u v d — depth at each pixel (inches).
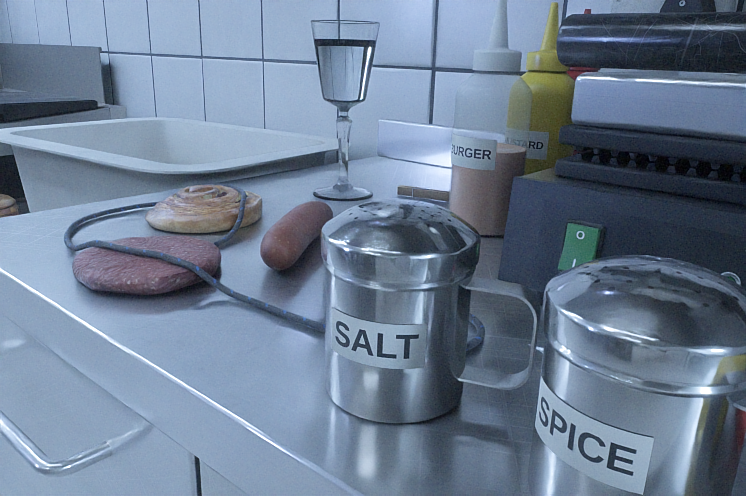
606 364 7.79
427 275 10.51
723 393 7.55
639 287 8.03
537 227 16.07
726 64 11.36
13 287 18.07
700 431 7.75
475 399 12.40
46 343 17.29
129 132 49.35
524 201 16.22
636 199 14.39
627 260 8.90
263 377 12.99
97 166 35.82
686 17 11.65
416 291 10.65
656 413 7.73
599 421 8.14
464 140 22.62
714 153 13.97
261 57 47.40
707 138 14.34
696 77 14.22
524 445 10.99
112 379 14.86
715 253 13.44
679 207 13.82
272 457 11.01
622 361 7.65
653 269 8.44
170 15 53.77
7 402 21.32
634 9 28.12
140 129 50.11
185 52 53.52
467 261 10.93
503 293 11.10
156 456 14.37
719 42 11.21
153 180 33.12
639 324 7.61
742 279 13.17
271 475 11.17
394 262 10.38
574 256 15.23
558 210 15.64
